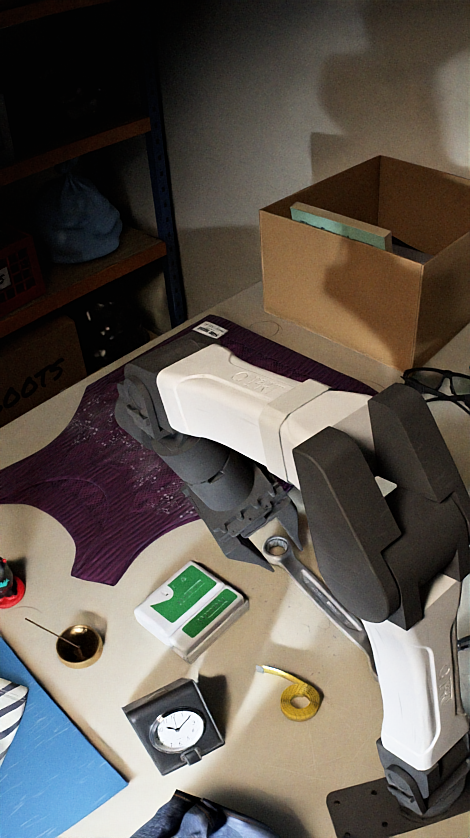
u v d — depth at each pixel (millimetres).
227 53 1629
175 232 2246
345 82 1428
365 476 377
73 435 1041
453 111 1275
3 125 1573
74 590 833
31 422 1093
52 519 928
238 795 620
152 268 2477
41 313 1929
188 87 1810
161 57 1815
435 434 406
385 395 408
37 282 1902
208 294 2296
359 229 1038
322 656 749
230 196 1943
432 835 566
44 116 1703
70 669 743
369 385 1124
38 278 1898
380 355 1161
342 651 753
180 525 908
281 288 1243
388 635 429
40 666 746
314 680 725
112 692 720
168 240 2164
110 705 707
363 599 397
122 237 2202
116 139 1824
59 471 980
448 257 1051
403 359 1128
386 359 1156
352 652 751
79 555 869
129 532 887
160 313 2606
